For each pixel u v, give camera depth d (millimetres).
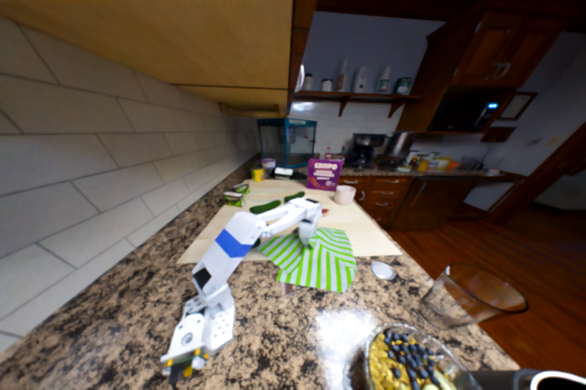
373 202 1487
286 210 295
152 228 343
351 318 268
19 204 172
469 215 1923
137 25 171
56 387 190
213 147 638
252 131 1398
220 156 705
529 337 846
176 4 141
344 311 278
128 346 227
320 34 1171
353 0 1061
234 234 219
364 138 1224
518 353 782
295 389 193
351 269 340
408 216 1565
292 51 222
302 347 231
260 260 383
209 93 491
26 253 177
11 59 169
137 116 312
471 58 1008
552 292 1093
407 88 1303
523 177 1561
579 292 1097
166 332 244
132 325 252
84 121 229
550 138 1499
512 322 912
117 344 229
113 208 266
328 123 1542
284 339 239
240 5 140
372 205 1500
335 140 1648
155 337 238
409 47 1249
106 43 210
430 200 1453
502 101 1216
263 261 380
